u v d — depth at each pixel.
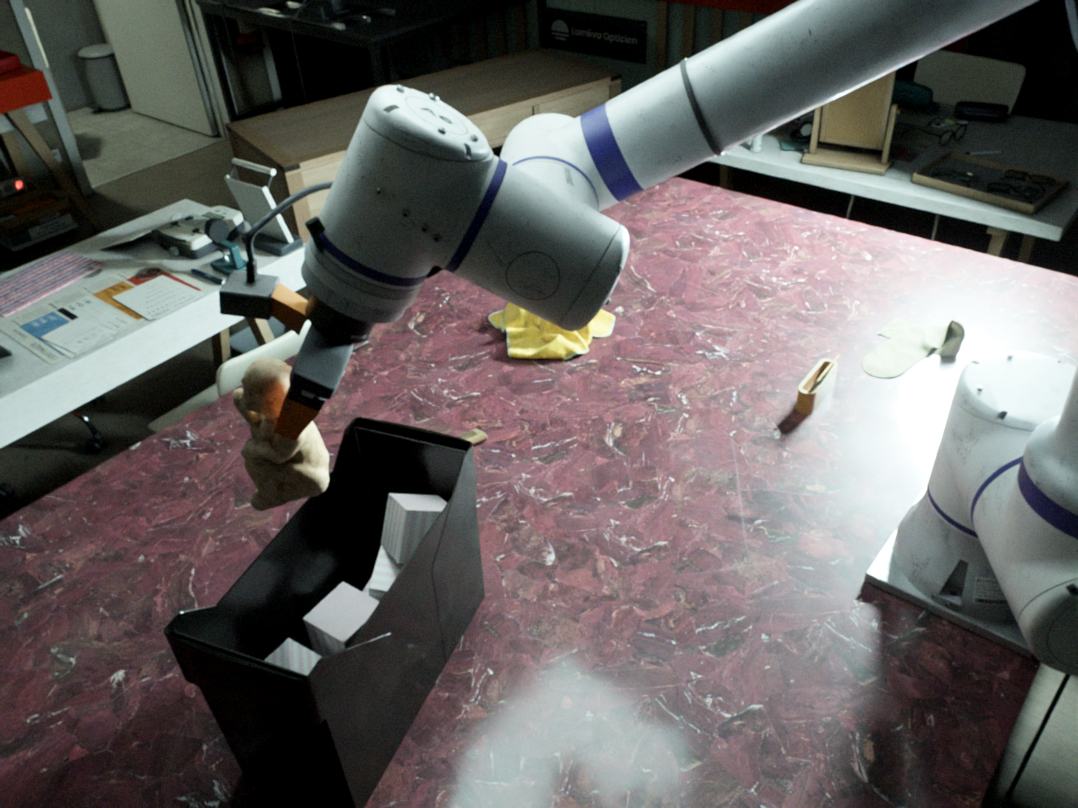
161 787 0.982
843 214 4.100
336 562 1.100
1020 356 1.049
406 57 5.865
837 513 1.275
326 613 1.001
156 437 1.495
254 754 0.947
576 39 4.944
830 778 0.954
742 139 0.771
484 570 1.219
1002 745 0.975
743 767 0.969
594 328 1.692
